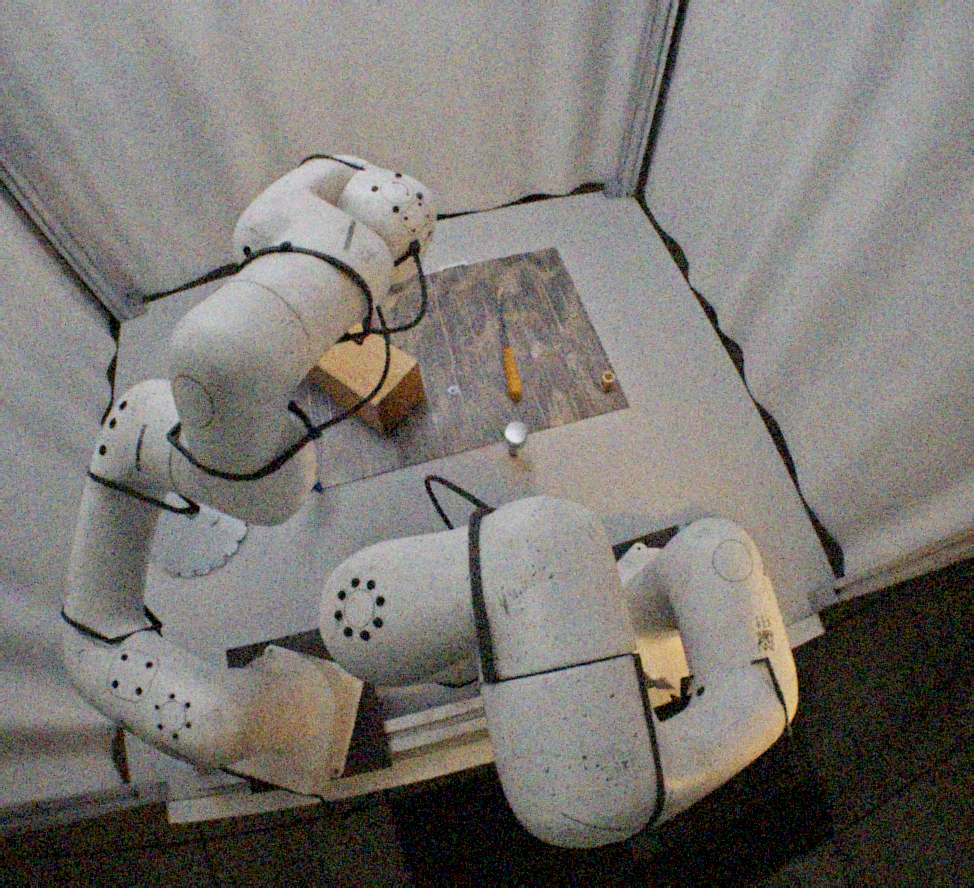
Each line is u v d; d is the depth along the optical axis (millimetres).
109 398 801
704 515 722
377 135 773
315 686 519
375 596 253
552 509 253
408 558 258
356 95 699
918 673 1424
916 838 1200
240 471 307
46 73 489
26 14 415
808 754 1347
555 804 200
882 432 549
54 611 564
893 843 1203
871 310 535
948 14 305
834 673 1445
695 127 746
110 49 512
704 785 230
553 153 901
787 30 484
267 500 329
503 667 229
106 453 335
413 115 766
